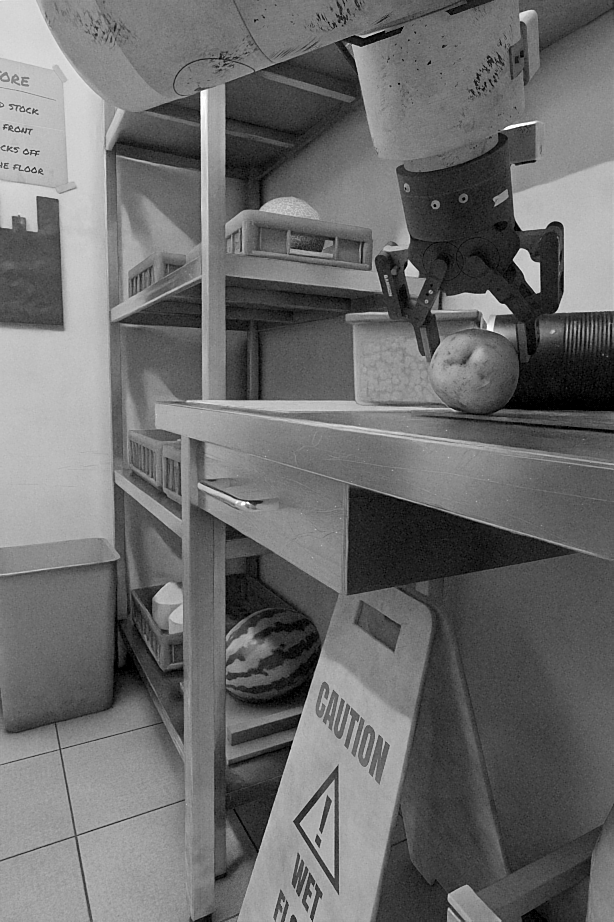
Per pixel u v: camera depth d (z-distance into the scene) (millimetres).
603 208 811
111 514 1753
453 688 732
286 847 842
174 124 1484
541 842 958
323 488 506
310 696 876
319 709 848
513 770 1005
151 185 1691
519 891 567
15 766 1316
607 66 796
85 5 258
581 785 886
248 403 756
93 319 1661
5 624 1386
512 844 1015
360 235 1066
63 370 1640
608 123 798
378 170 1266
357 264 1071
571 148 850
